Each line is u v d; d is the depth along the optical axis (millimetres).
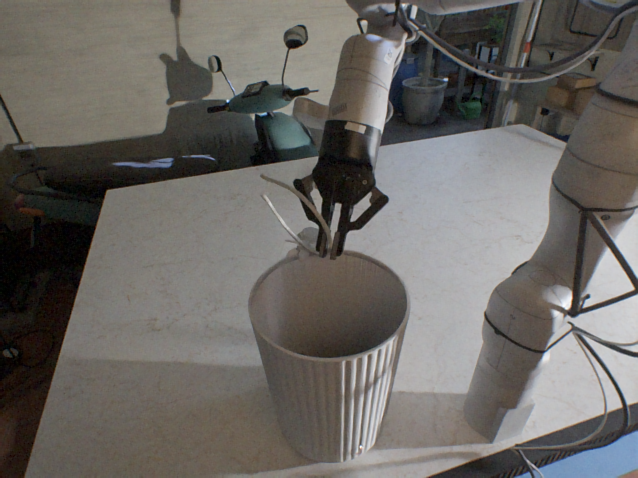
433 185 1455
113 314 979
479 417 678
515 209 1296
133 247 1211
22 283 2352
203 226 1292
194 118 2311
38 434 731
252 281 1058
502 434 671
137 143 2292
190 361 852
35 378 1842
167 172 1830
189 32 2071
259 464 671
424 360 829
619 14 370
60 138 2160
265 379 807
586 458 1232
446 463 659
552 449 624
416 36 500
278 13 2146
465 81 4873
